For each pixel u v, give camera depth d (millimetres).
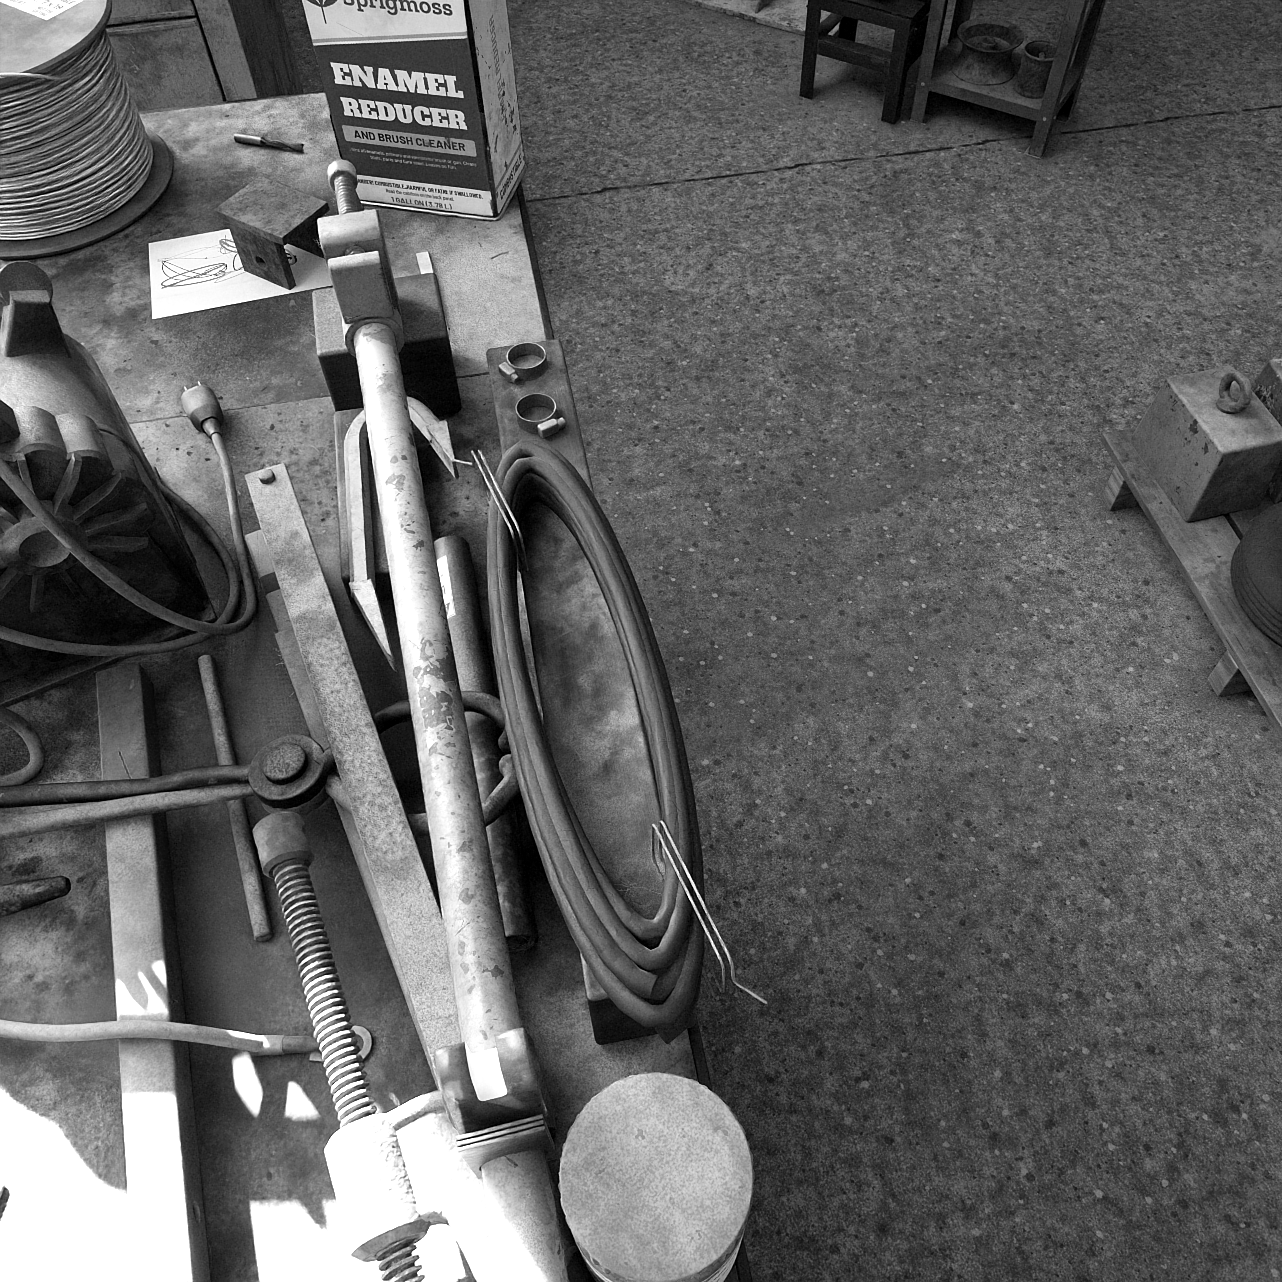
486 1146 549
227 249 1195
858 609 2133
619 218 2838
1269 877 1814
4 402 807
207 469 1015
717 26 3364
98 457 761
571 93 3170
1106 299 2626
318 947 685
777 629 2110
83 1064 720
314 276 1166
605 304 2650
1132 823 1873
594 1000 650
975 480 2313
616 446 2387
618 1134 552
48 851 805
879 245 2756
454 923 646
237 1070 716
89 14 1125
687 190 2900
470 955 633
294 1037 717
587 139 3040
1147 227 2776
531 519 855
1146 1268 1506
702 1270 527
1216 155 2942
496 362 956
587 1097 703
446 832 675
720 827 1883
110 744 815
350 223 910
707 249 2760
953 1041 1678
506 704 716
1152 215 2803
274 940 764
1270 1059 1655
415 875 712
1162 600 2131
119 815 770
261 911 764
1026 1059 1662
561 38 3342
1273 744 1952
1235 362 2497
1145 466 2179
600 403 2462
